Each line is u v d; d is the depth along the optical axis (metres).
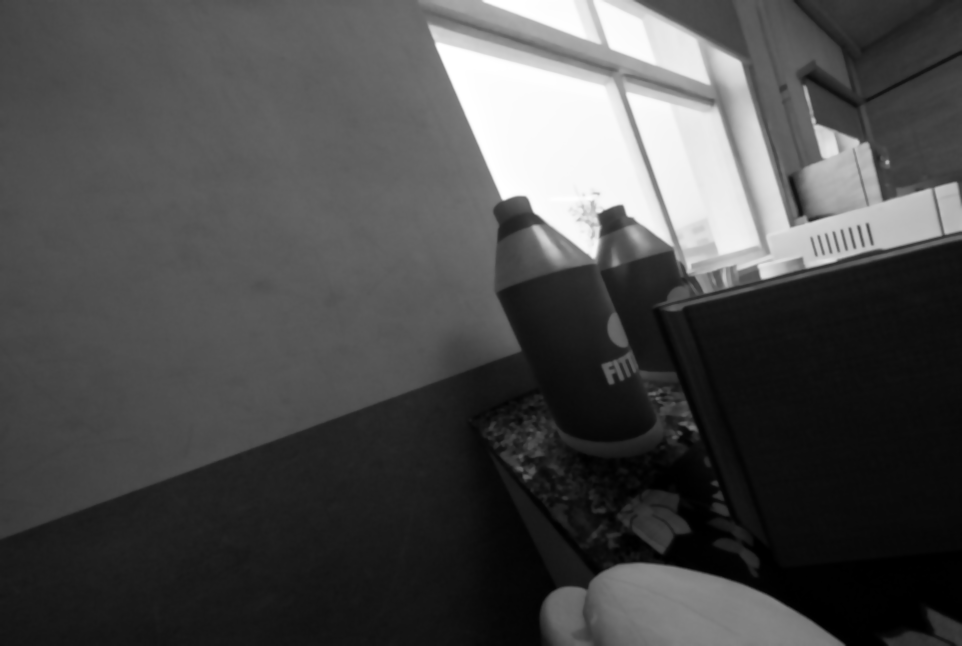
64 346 0.259
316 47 0.386
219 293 0.314
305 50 0.379
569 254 0.217
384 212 0.408
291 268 0.348
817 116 1.578
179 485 0.284
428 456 0.403
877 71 2.349
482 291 0.473
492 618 0.426
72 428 0.257
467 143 0.486
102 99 0.285
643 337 0.361
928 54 2.142
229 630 0.291
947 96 2.151
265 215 0.340
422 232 0.433
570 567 0.267
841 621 0.104
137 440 0.275
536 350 0.245
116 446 0.268
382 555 0.364
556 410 0.264
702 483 0.184
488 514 0.439
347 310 0.373
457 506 0.417
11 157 0.255
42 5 0.272
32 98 0.264
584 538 0.168
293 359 0.340
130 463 0.271
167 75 0.310
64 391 0.257
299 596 0.320
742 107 1.191
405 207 0.424
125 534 0.264
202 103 0.322
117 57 0.293
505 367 0.478
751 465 0.117
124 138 0.290
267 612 0.306
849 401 0.108
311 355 0.349
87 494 0.257
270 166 0.348
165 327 0.291
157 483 0.277
